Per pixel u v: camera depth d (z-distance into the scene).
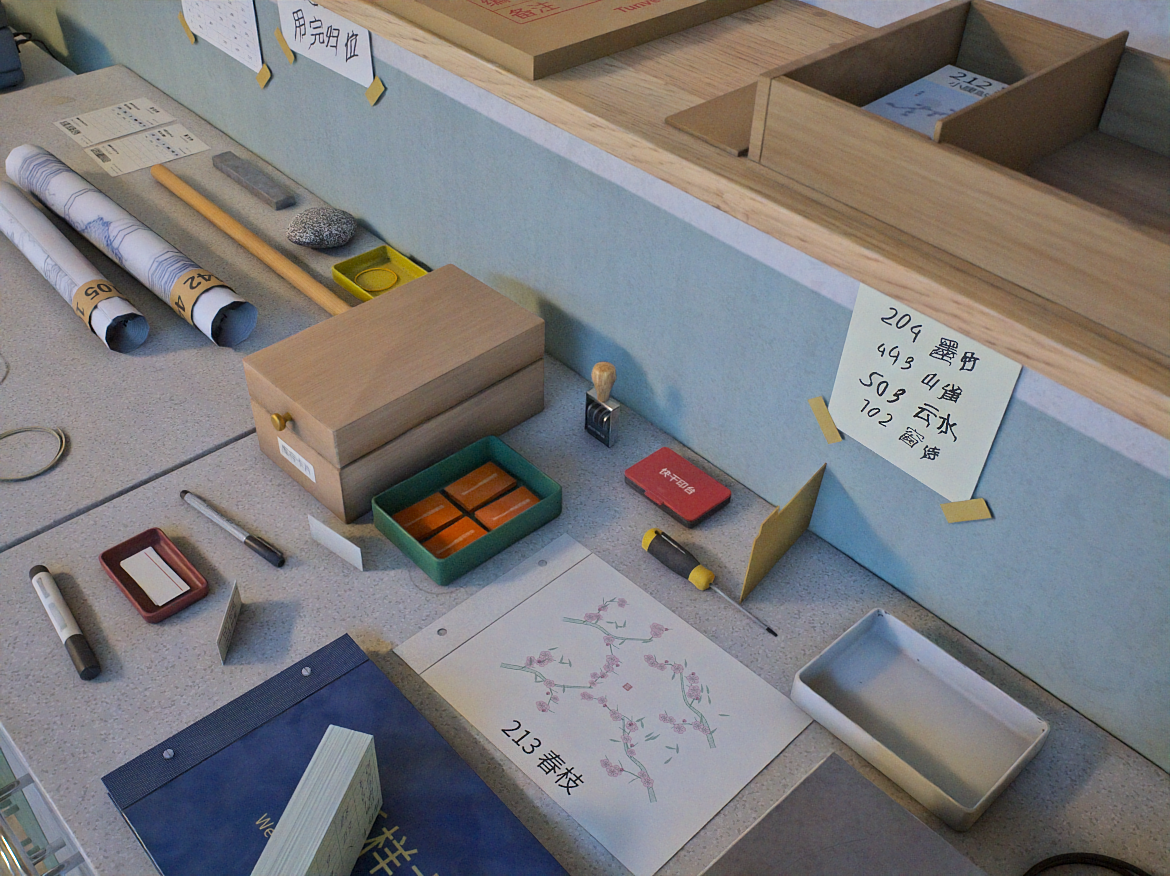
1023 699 0.962
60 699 0.930
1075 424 0.841
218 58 1.629
